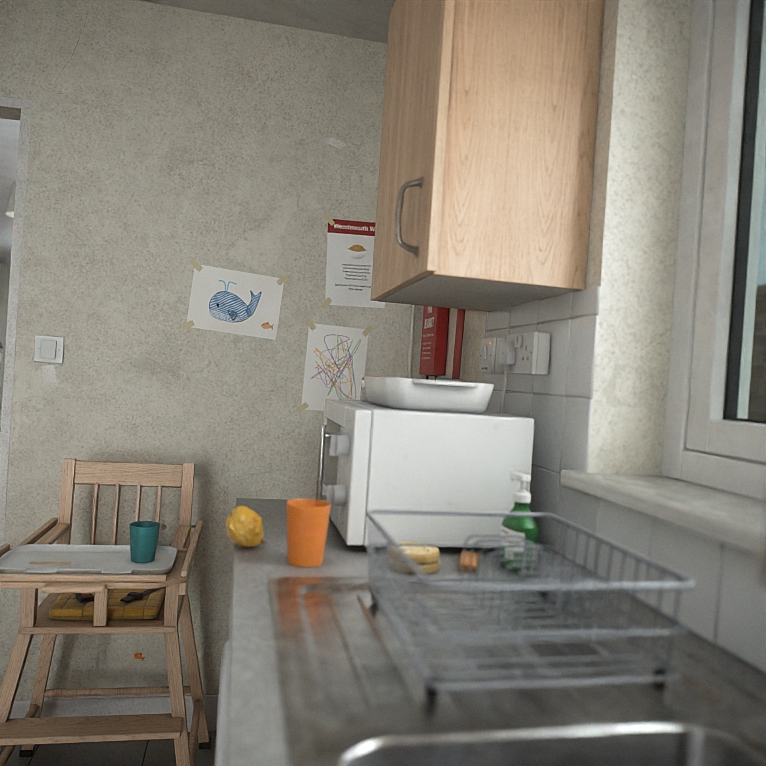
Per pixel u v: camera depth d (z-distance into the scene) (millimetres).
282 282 2271
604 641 861
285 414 2286
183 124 2193
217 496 2244
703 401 1151
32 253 2105
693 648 845
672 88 1234
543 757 608
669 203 1238
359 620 879
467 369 1900
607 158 1214
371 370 2346
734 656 826
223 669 1269
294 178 2274
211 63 2207
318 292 2300
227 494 2250
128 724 1614
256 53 2237
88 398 2150
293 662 722
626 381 1227
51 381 2124
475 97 1205
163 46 2173
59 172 2116
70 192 2124
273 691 659
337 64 2296
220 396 2238
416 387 1258
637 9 1215
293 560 1095
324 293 2305
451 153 1198
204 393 2227
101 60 2134
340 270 2312
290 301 2281
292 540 1094
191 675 2069
